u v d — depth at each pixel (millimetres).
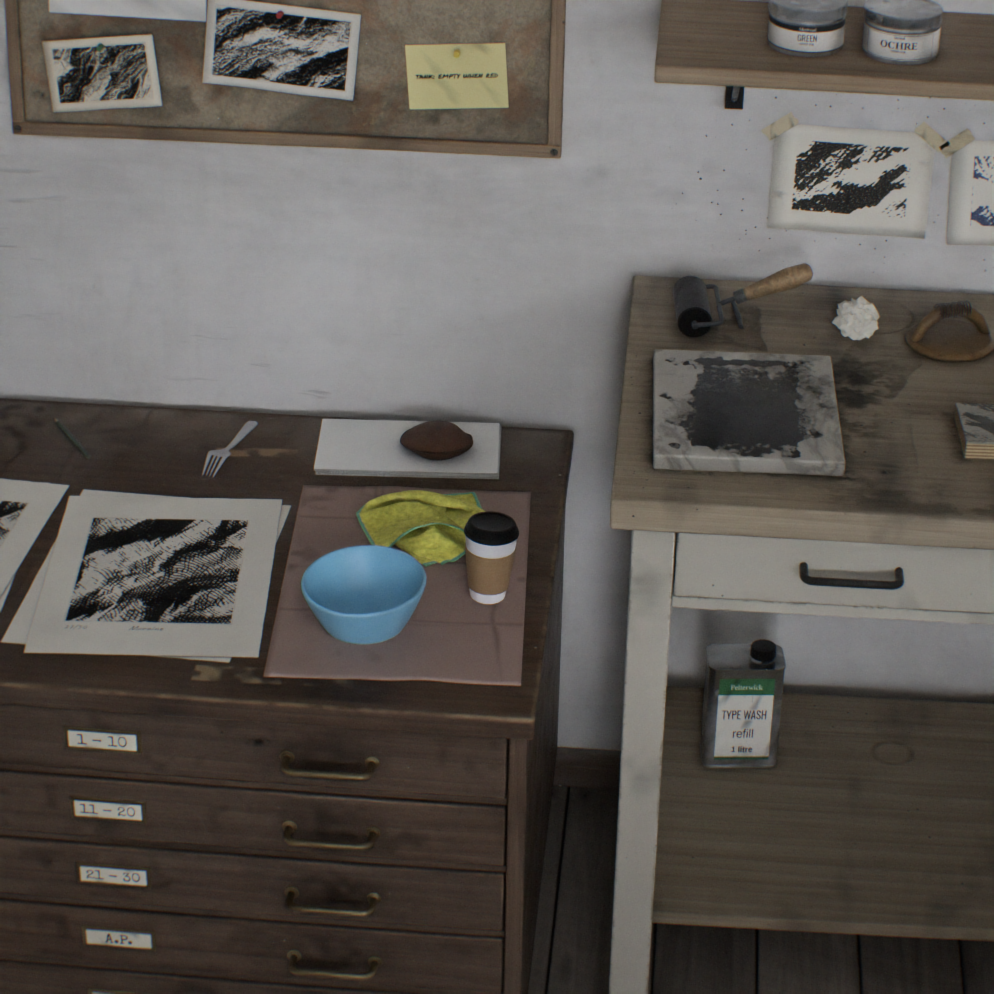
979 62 3096
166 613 3109
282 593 3161
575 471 3625
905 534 2899
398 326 3540
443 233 3470
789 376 3148
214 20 3332
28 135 3447
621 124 3377
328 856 3067
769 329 3311
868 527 2898
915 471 2982
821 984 3460
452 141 3385
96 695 2963
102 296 3553
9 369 3618
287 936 3126
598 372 3550
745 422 3038
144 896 3114
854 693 3765
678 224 3437
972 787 3504
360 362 3571
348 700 2959
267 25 3329
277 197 3463
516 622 3116
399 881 3072
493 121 3374
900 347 3273
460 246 3477
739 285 3429
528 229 3457
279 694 2966
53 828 3076
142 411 3582
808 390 3116
